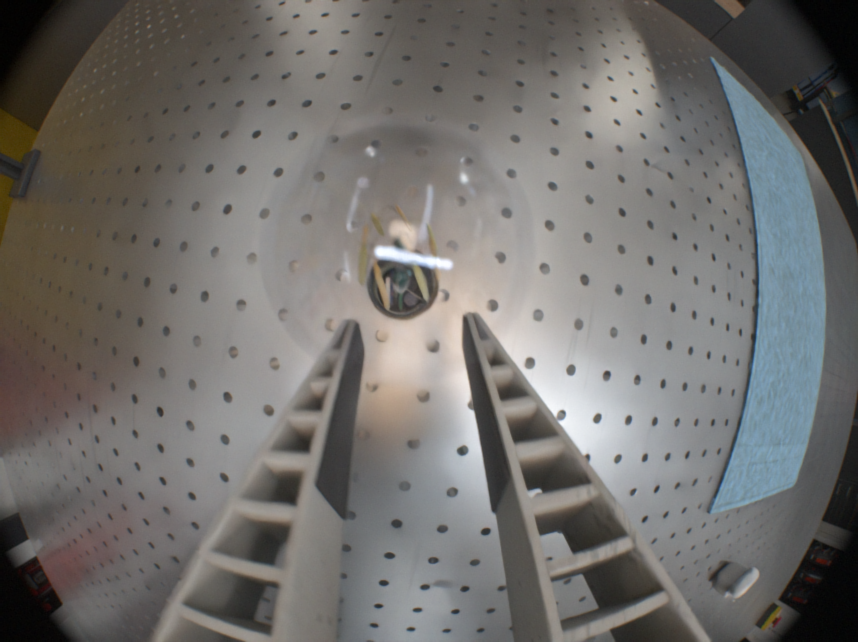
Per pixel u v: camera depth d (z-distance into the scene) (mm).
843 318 201
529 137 155
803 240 180
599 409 149
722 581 134
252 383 138
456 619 136
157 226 137
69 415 122
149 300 135
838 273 205
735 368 160
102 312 131
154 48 141
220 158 142
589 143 158
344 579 134
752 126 181
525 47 161
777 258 169
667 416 153
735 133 179
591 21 170
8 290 115
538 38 162
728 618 153
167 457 130
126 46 139
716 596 152
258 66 147
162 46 142
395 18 155
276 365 147
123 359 131
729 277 163
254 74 146
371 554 136
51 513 106
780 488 160
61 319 126
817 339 175
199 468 132
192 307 137
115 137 136
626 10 181
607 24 172
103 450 125
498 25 161
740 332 164
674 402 154
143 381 132
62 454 118
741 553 156
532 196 153
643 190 160
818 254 186
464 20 159
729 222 167
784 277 169
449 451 143
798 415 166
